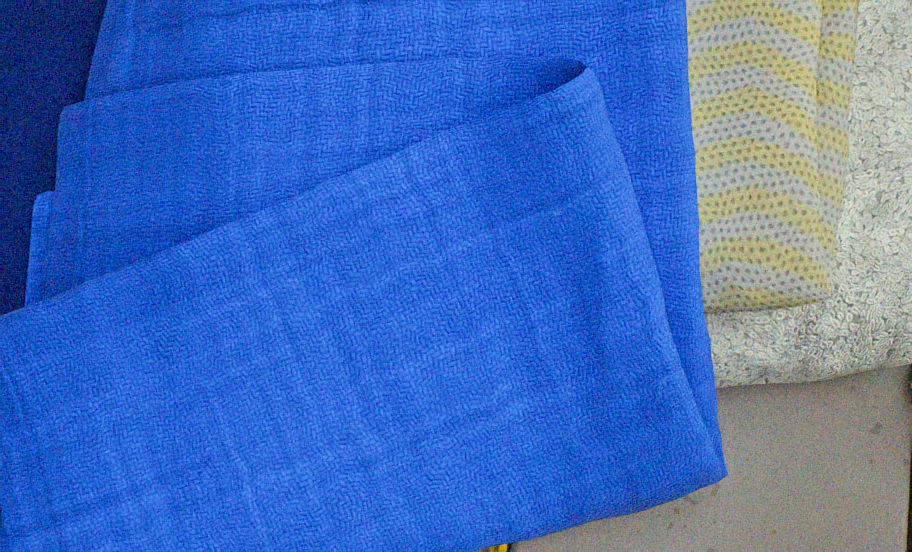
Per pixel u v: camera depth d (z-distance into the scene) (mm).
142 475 345
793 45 342
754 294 340
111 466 346
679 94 334
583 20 344
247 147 350
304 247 339
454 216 339
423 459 345
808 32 342
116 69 375
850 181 348
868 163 349
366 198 338
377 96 345
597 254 332
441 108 344
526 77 340
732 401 373
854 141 350
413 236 340
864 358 356
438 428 345
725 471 360
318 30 352
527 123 328
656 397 338
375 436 344
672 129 334
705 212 342
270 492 343
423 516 346
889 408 372
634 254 331
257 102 348
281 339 343
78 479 346
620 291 332
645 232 333
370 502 344
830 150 345
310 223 338
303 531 343
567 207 331
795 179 337
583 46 344
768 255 337
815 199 337
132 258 361
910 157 350
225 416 344
